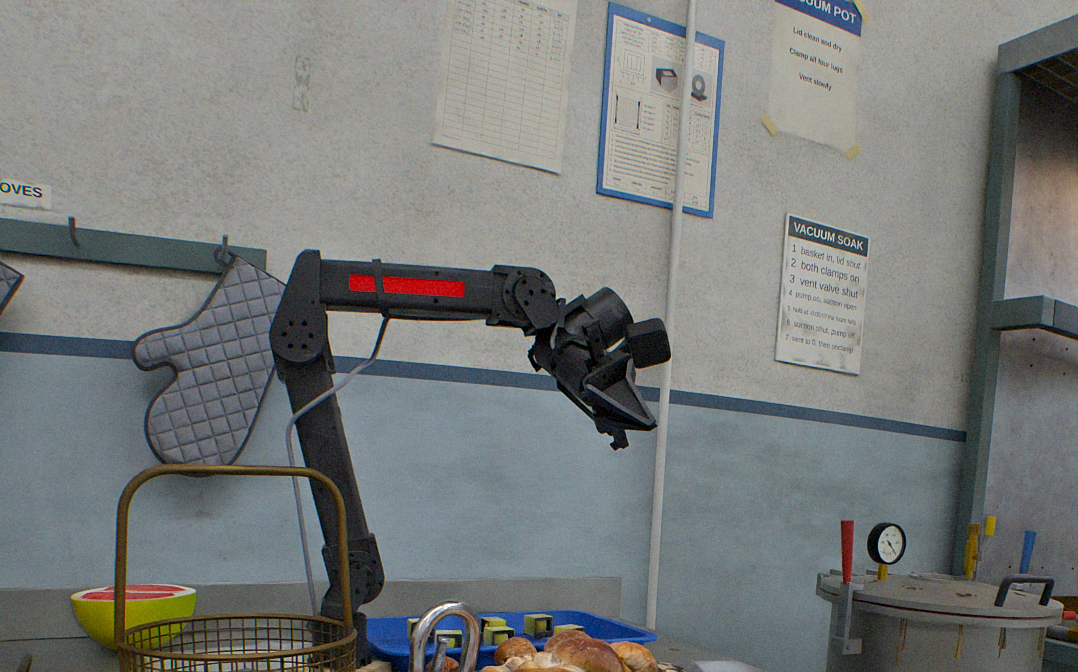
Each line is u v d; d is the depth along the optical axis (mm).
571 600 1492
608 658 926
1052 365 2015
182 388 1087
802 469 1747
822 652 1877
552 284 958
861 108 1635
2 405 1019
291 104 1121
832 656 1477
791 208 1601
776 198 1579
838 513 1820
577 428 1474
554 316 960
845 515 1832
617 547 1564
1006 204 1792
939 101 1734
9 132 957
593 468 1506
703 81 1444
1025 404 1990
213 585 1179
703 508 1643
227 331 1100
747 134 1517
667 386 1512
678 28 1394
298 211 1162
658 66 1394
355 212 1204
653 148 1425
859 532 1862
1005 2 1774
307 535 1274
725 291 1567
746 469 1675
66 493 1083
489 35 1237
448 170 1260
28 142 969
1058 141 1879
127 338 1082
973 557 1542
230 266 1090
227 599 1193
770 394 1668
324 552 933
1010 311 1789
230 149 1094
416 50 1190
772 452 1699
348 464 925
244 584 1202
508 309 947
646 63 1382
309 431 901
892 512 1902
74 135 993
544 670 862
